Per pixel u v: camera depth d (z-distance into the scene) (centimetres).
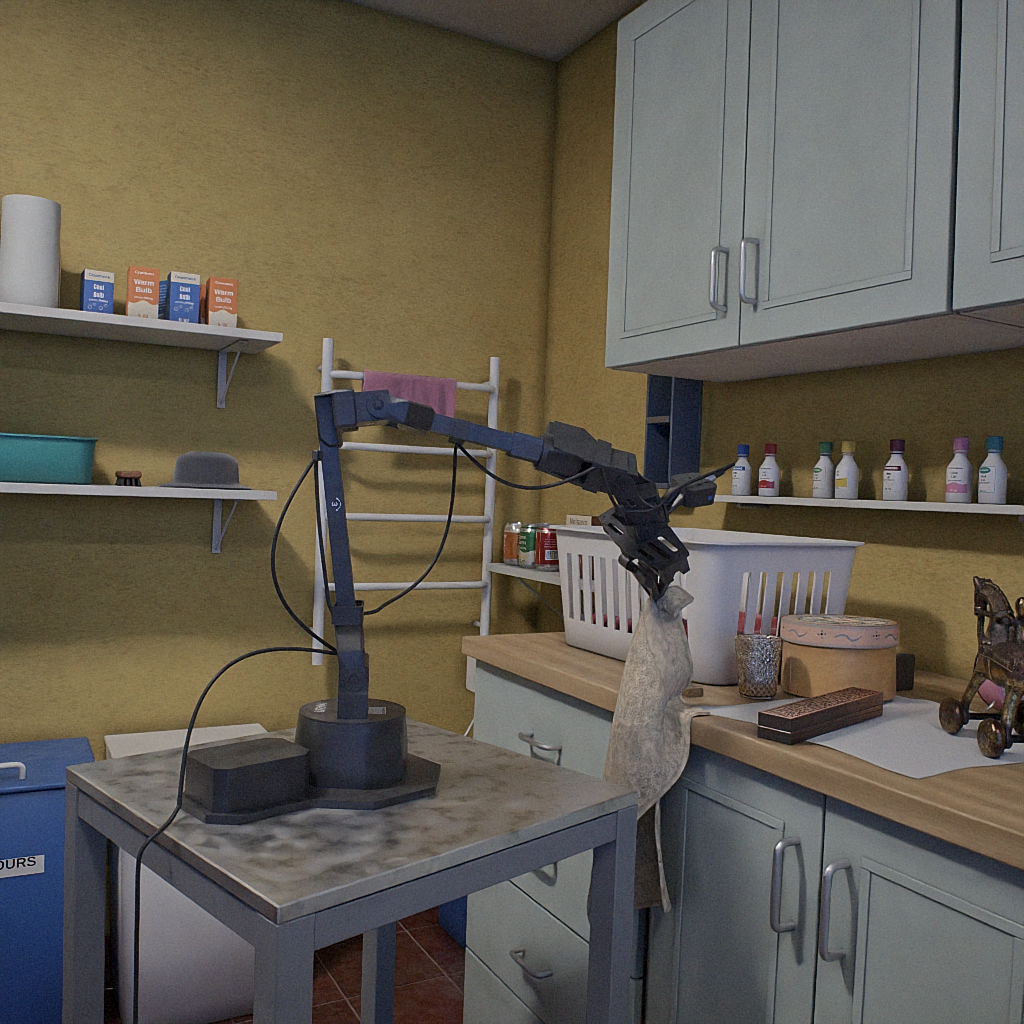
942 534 158.7
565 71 270.2
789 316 147.7
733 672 141.5
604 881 107.7
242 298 233.1
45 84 209.9
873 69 134.1
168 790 102.2
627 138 187.4
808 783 102.8
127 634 222.8
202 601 231.0
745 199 157.1
